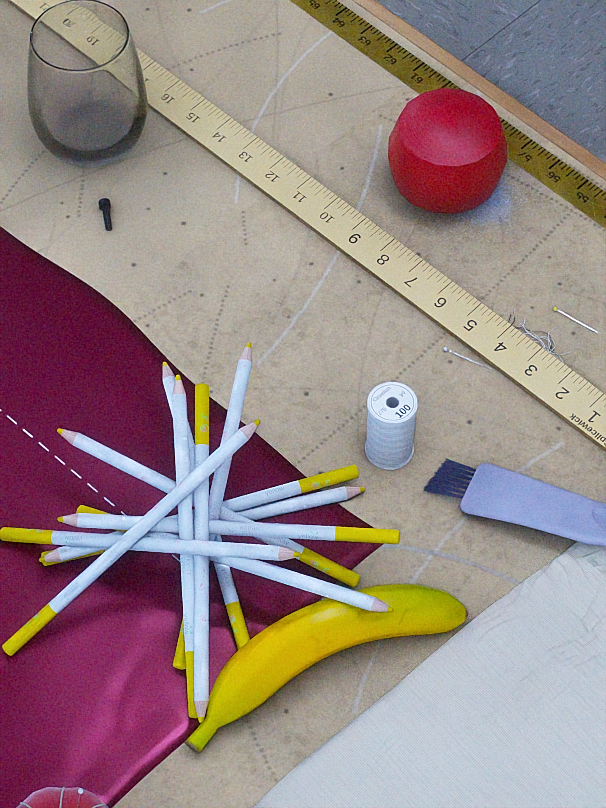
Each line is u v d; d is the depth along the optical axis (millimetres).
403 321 1322
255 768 1149
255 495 1229
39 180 1387
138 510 1242
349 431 1274
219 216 1369
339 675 1181
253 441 1269
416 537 1232
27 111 1421
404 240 1358
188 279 1340
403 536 1233
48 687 1176
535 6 2724
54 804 1089
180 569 1219
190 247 1355
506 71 2658
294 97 1429
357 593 1159
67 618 1201
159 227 1364
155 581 1214
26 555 1224
